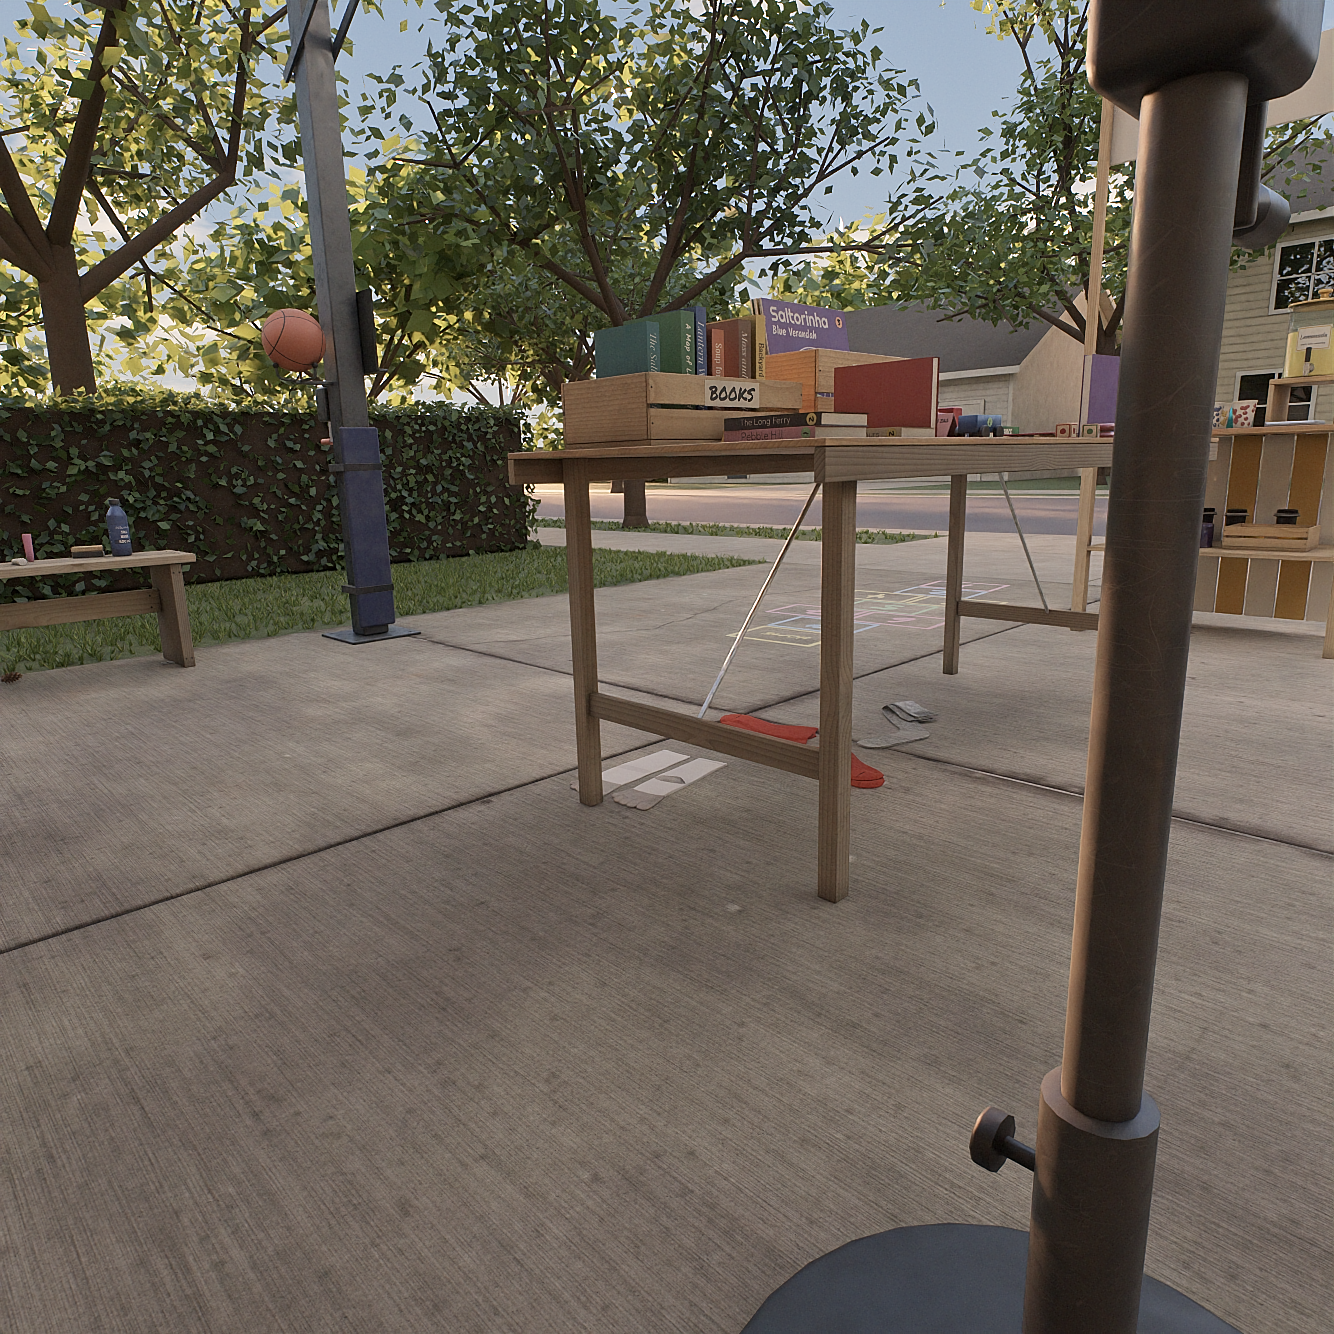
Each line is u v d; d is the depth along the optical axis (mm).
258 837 1783
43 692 3063
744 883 1530
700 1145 945
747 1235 833
